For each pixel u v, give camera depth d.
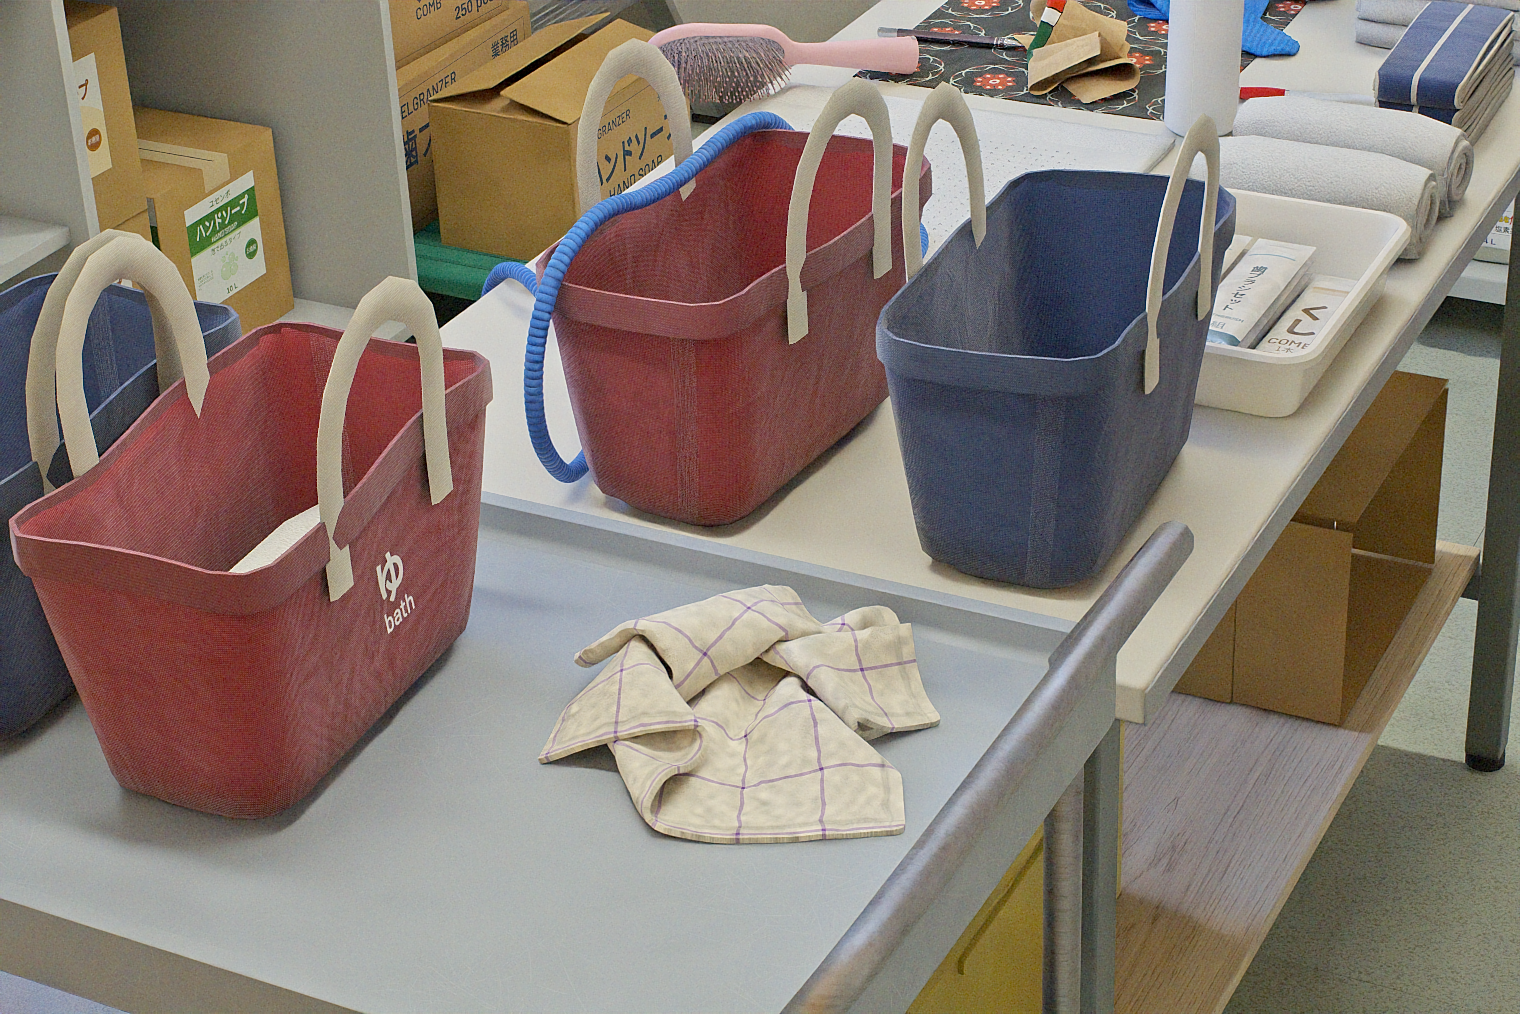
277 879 1.440
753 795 1.479
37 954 1.407
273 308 3.729
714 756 1.504
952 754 1.512
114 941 1.374
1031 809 1.480
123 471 1.504
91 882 1.444
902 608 1.617
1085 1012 1.803
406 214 3.660
